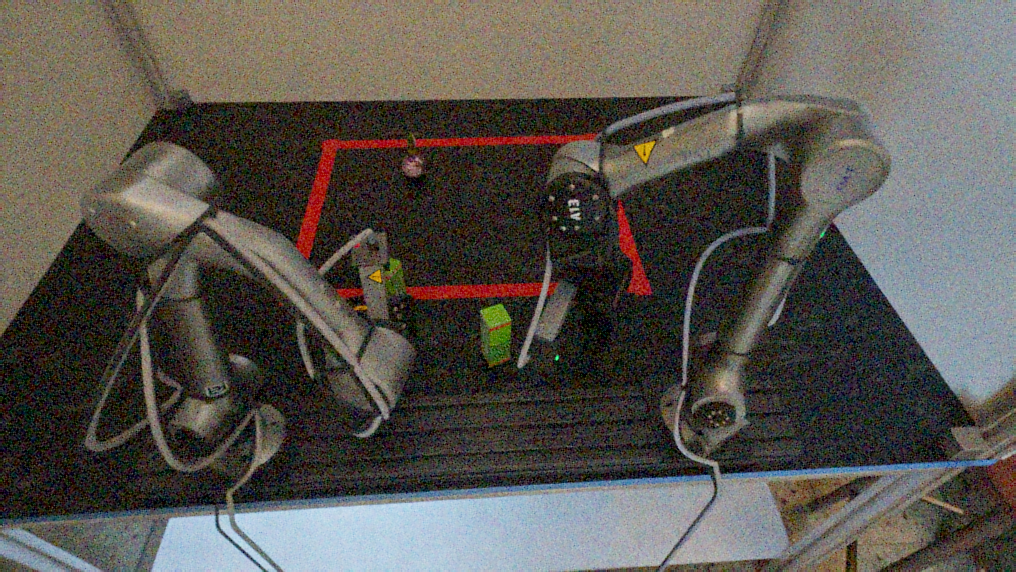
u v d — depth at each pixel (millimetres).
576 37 1385
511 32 1365
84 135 1149
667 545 1367
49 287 1008
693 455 727
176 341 544
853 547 1377
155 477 736
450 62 1411
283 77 1410
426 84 1450
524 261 1081
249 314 976
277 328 957
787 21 1325
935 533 1635
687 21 1375
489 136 1374
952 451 815
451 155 1315
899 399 890
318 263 1064
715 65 1468
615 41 1400
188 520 1382
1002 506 953
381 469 749
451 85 1457
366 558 1331
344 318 472
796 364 931
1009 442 780
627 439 787
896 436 846
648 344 952
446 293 1020
